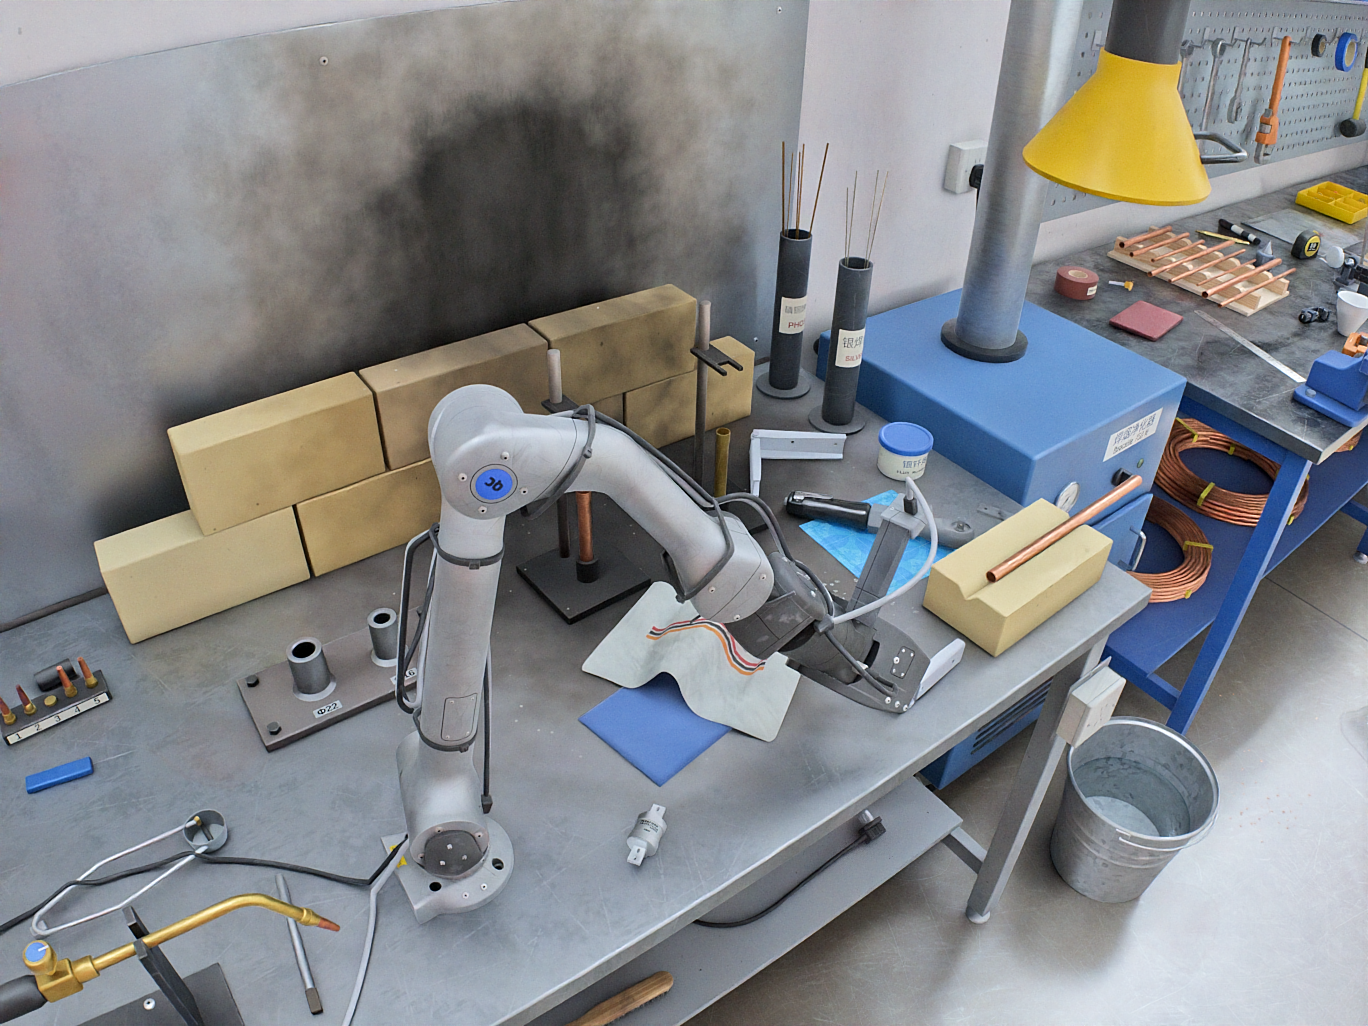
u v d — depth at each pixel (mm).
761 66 1392
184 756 950
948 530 1263
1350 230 2480
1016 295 1565
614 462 660
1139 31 1062
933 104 1669
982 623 1125
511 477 616
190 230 1018
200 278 1051
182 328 1065
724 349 1485
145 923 789
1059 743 1395
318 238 1119
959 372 1572
